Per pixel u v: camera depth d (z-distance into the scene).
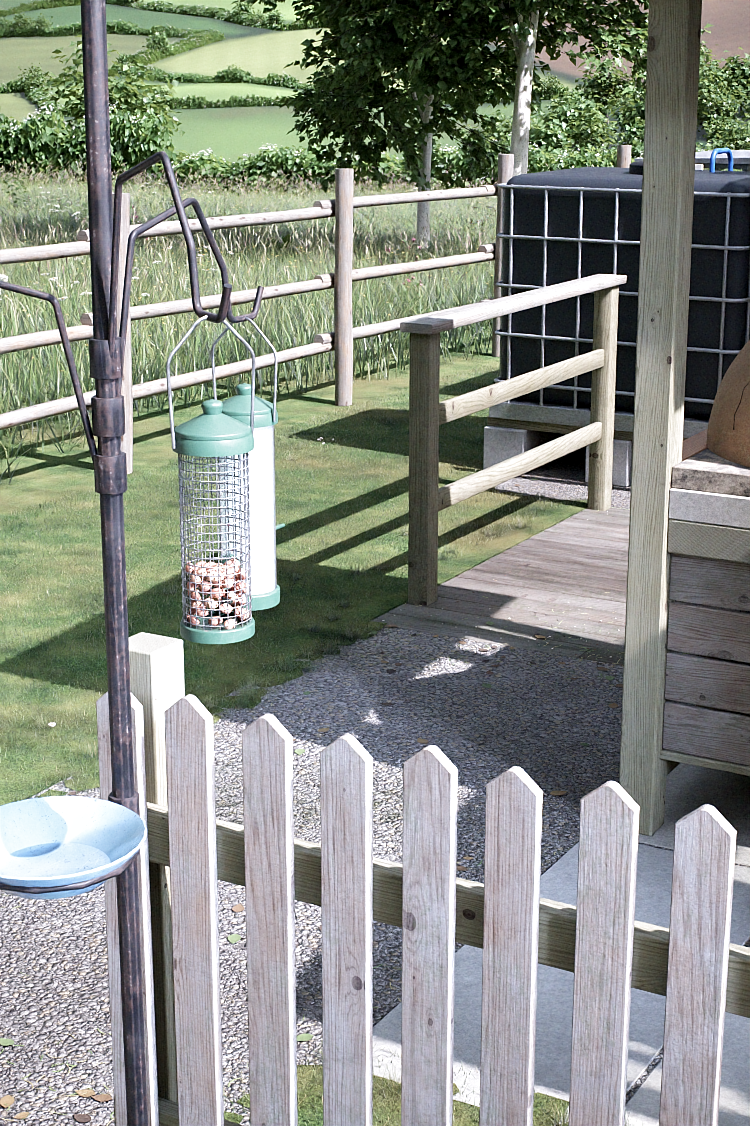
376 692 5.254
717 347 7.491
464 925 2.288
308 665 5.439
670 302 3.921
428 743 4.856
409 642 5.711
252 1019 2.482
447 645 5.681
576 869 4.084
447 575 6.453
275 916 2.417
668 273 3.907
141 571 6.507
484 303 6.335
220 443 1.593
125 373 7.949
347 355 9.629
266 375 10.417
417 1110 2.373
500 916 2.234
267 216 8.956
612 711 5.096
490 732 4.936
